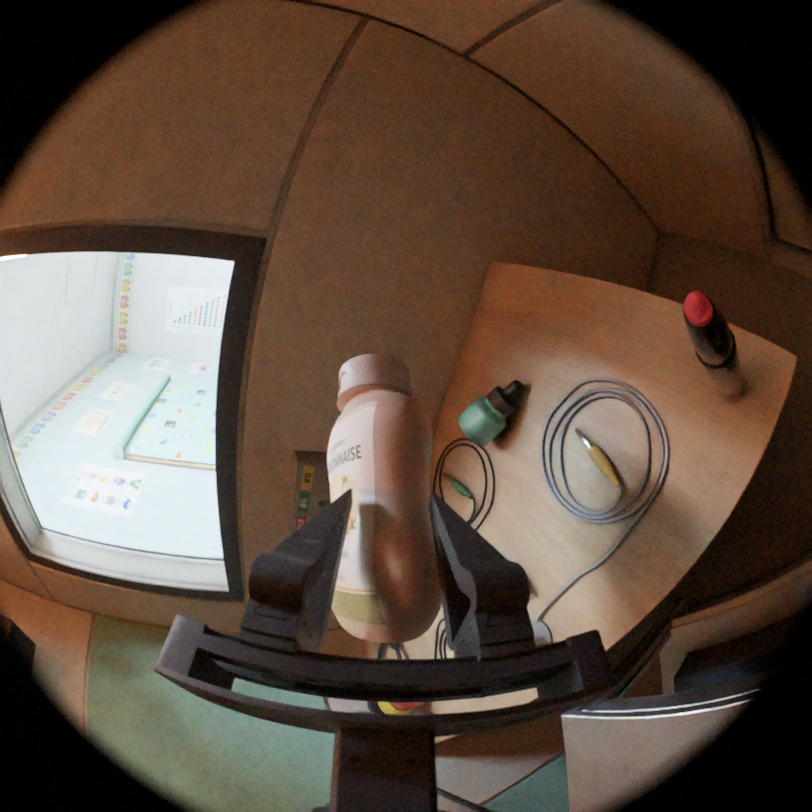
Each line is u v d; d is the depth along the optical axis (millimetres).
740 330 135
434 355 475
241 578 541
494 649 75
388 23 198
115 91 114
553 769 354
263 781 264
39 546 331
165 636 507
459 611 117
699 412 172
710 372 96
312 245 342
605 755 146
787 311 259
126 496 958
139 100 145
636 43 89
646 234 532
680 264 516
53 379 1157
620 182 450
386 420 168
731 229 306
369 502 158
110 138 155
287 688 79
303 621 85
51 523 611
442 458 500
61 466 854
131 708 270
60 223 177
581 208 443
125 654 389
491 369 417
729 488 139
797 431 249
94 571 398
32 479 679
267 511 489
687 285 507
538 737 470
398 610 127
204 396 1899
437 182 353
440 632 434
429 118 301
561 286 314
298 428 446
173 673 51
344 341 415
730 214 271
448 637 112
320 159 292
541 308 342
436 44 235
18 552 271
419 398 500
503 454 381
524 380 362
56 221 169
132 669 366
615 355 252
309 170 294
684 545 164
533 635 77
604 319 263
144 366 2031
